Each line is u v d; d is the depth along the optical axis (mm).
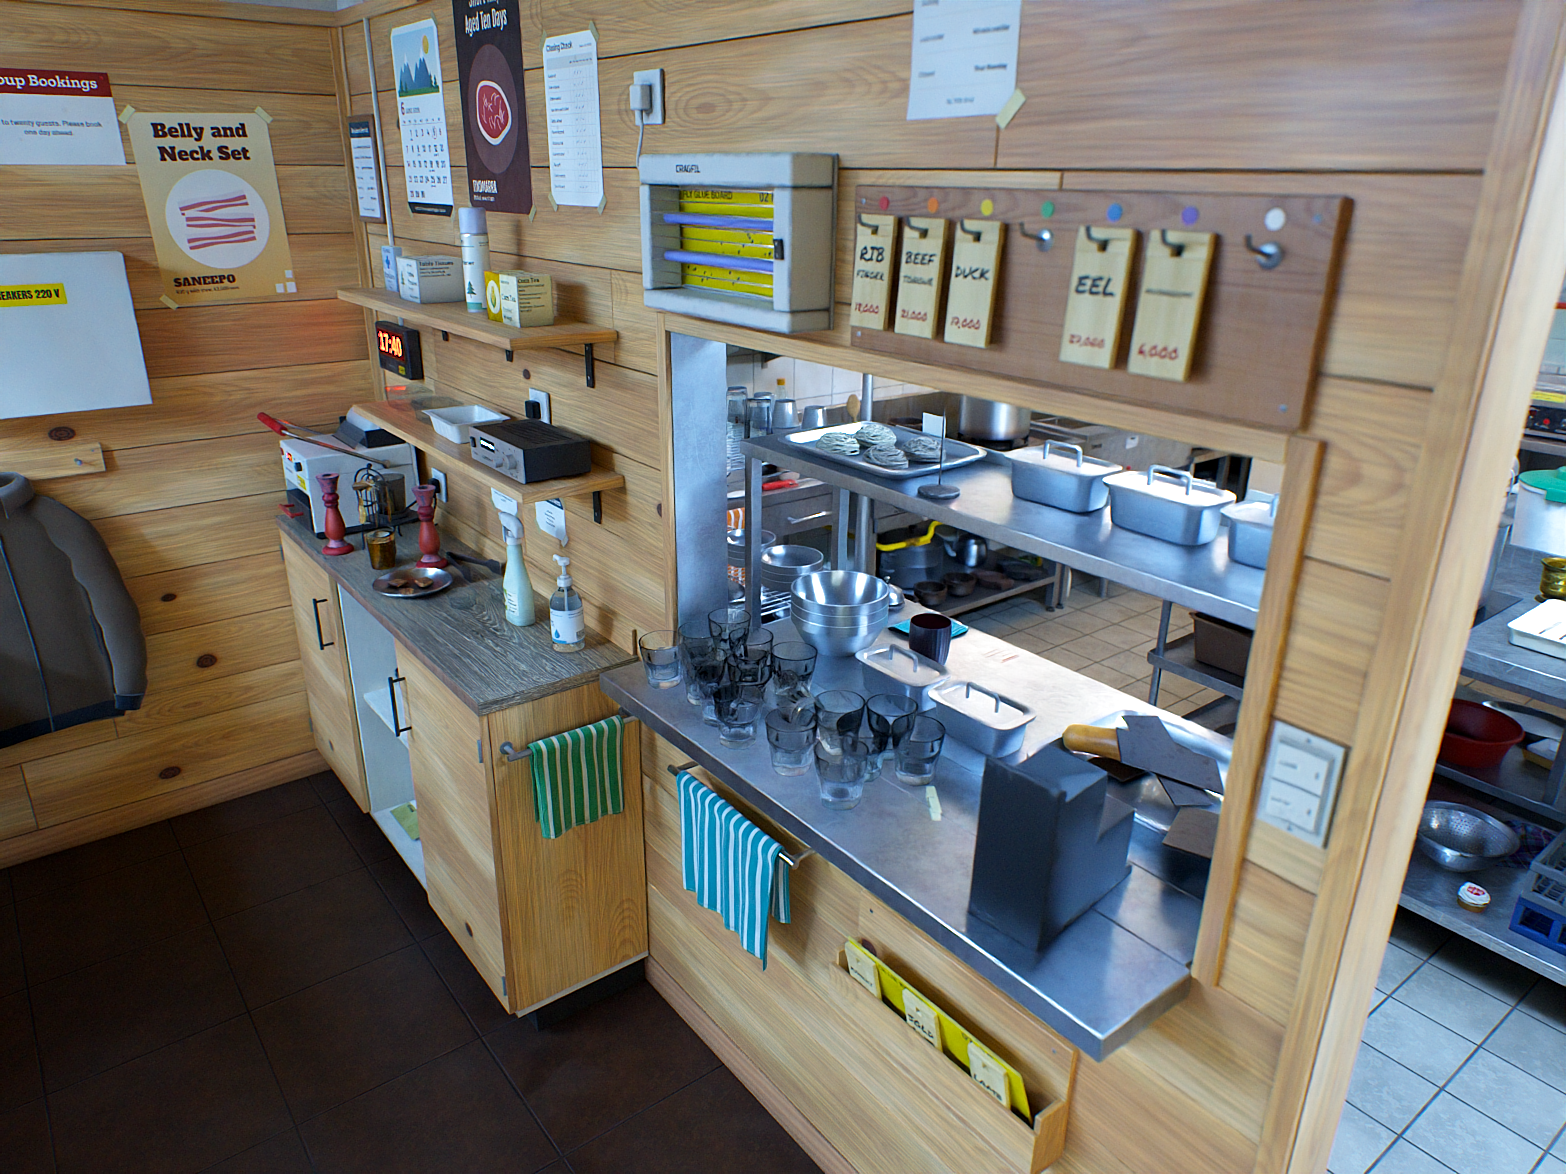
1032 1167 1487
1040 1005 1246
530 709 2147
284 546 3161
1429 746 1100
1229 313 1057
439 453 2326
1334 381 1005
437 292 2410
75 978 2582
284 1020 2462
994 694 1750
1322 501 1038
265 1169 2096
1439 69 884
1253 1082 1249
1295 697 1104
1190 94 1056
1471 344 897
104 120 2635
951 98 1290
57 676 2782
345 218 3039
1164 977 1268
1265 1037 1222
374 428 2969
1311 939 1135
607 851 2382
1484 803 3084
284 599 3245
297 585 3134
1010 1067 1483
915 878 1442
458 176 2479
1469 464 940
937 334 1373
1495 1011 2531
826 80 1455
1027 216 1224
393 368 3004
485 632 2373
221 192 2831
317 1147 2144
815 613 2038
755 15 1541
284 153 2898
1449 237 904
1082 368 1208
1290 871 1152
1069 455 1706
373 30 2699
